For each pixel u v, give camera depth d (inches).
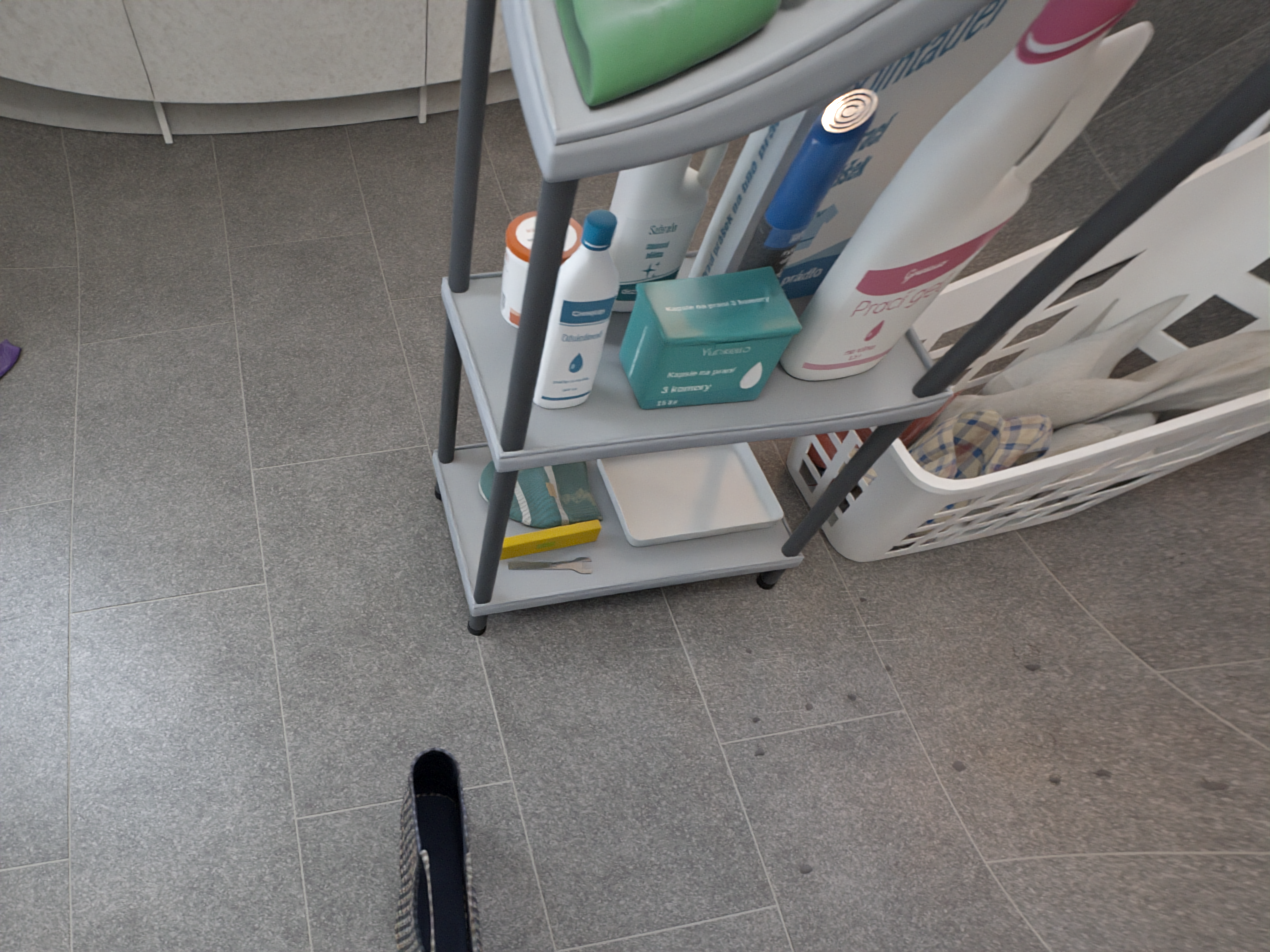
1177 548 53.42
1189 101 67.93
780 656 50.28
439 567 53.04
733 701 48.89
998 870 44.43
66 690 49.01
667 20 21.65
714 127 22.39
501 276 39.69
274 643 50.53
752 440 36.03
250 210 69.93
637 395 35.43
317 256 67.10
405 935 37.90
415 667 49.81
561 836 45.19
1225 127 29.74
